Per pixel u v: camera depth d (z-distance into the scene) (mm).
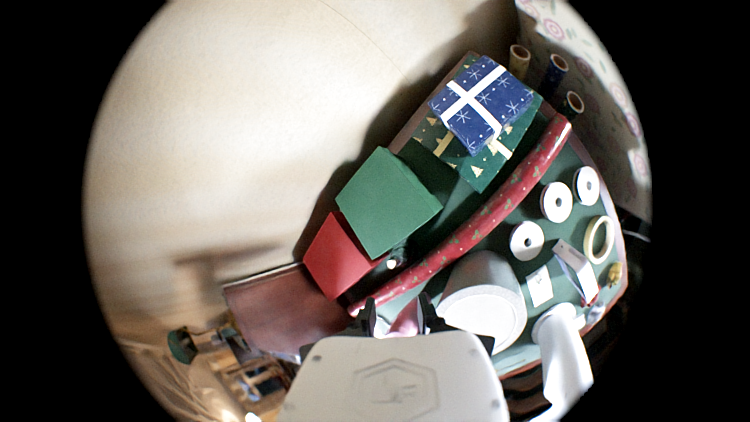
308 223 522
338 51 169
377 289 387
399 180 259
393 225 272
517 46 133
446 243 278
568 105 106
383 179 276
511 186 200
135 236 87
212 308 514
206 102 111
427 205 235
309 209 463
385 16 139
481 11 137
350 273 362
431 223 333
